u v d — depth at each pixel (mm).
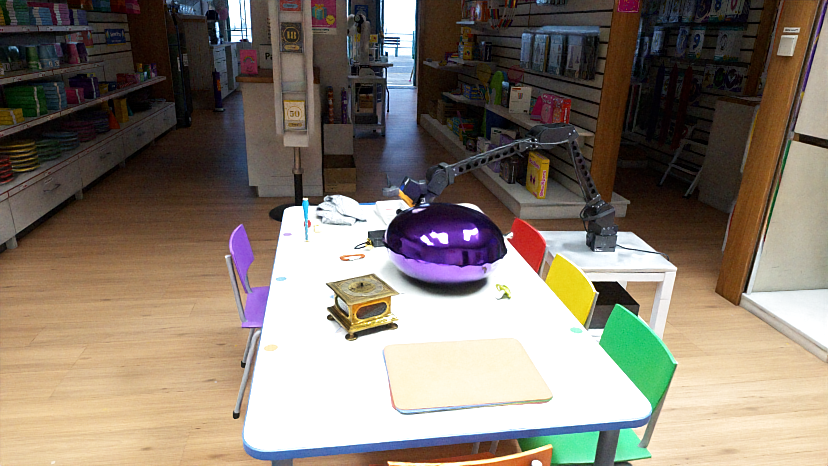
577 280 1702
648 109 5565
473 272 1445
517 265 1704
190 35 8212
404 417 1020
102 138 4578
